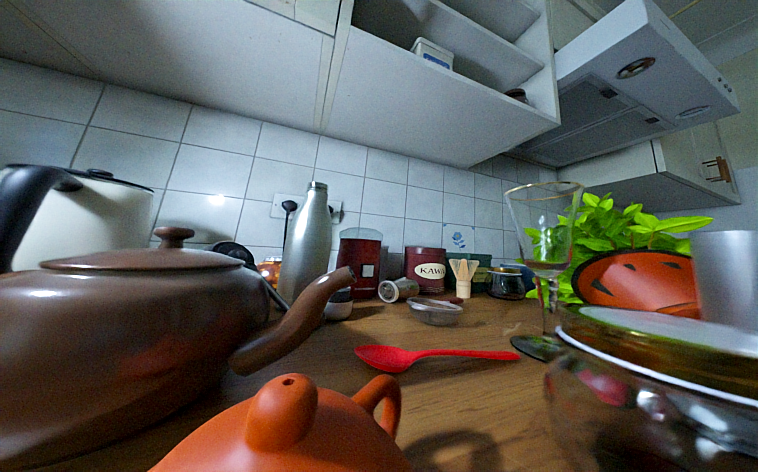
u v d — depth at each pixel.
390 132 0.564
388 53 0.338
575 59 0.489
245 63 0.372
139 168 0.434
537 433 0.106
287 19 0.295
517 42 0.627
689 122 0.644
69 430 0.072
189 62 0.376
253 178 0.511
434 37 0.476
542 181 0.959
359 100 0.449
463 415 0.115
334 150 0.602
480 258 0.508
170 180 0.450
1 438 0.064
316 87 0.419
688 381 0.062
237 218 0.486
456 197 0.748
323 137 0.595
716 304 0.124
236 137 0.511
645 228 0.224
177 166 0.459
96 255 0.102
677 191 0.889
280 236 0.514
